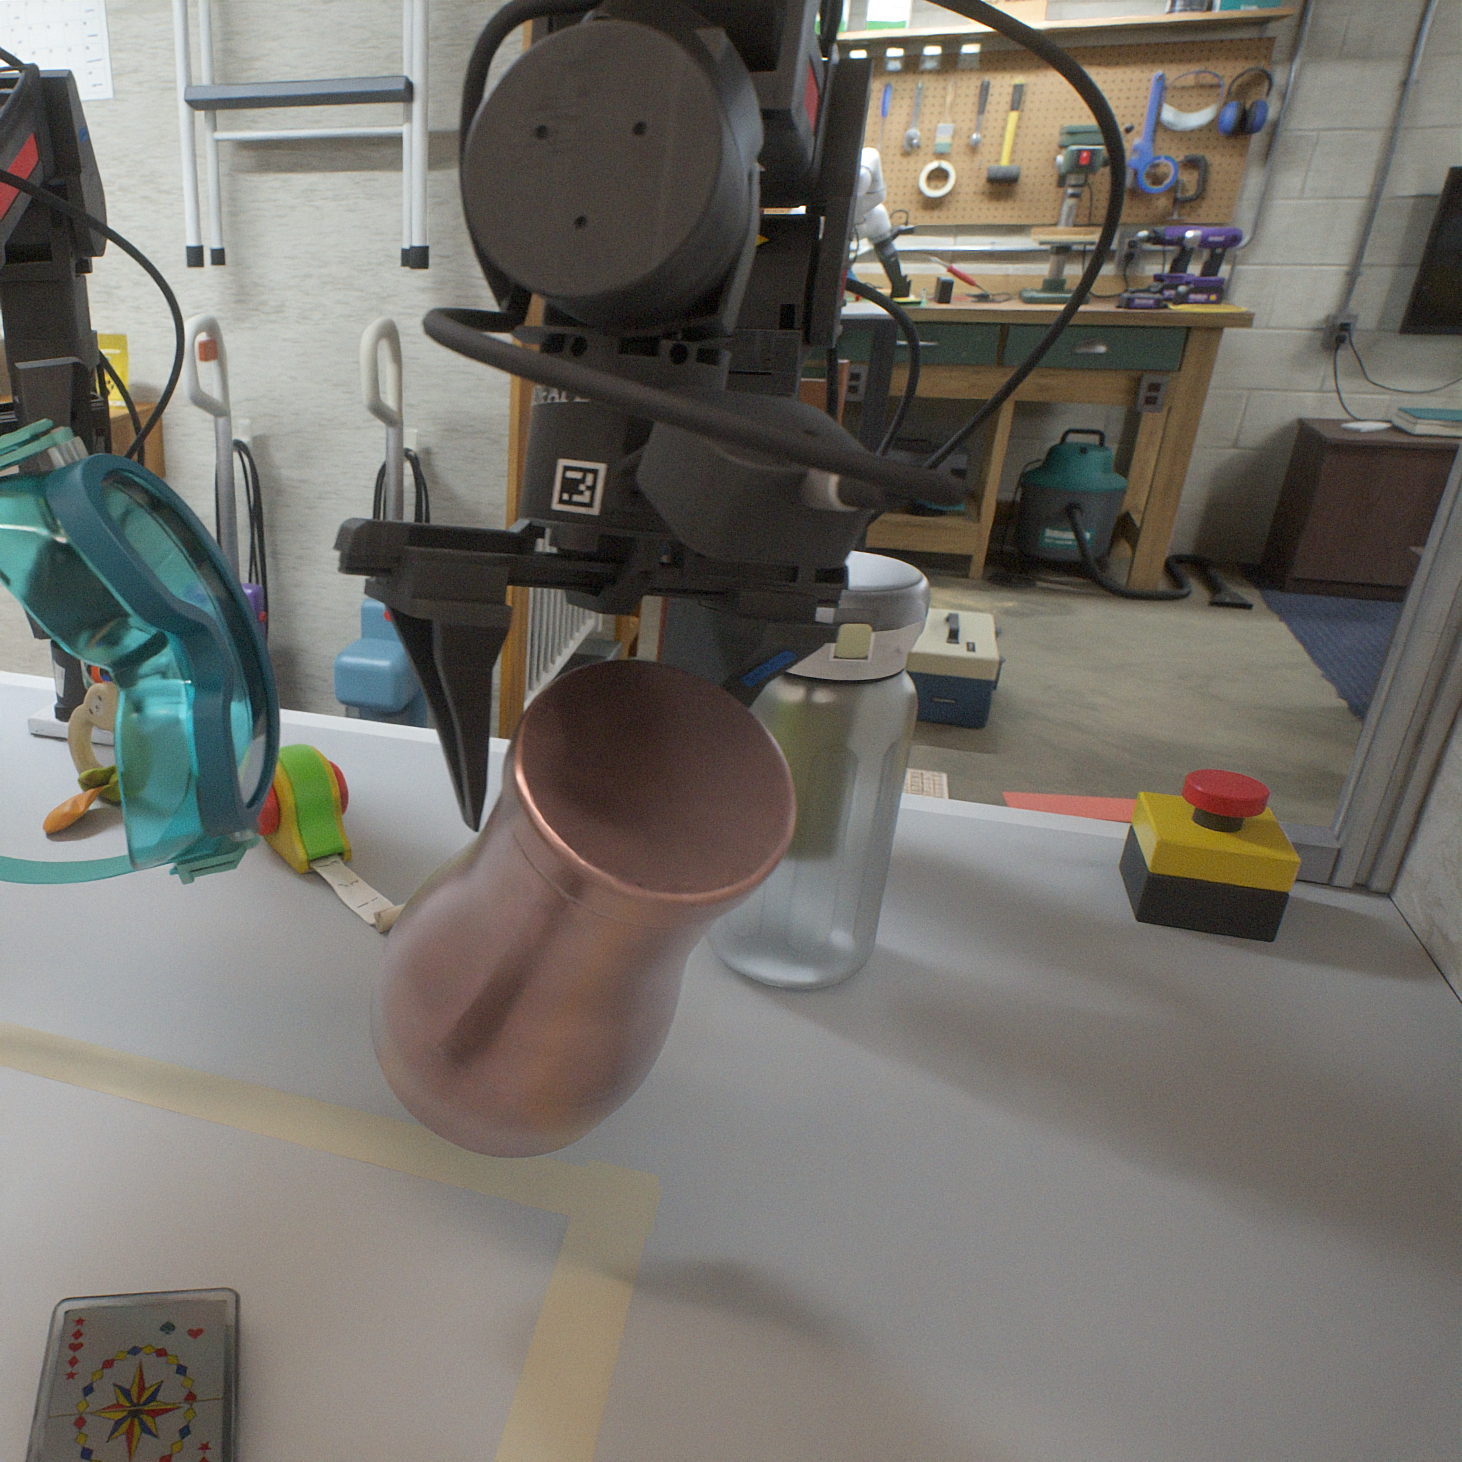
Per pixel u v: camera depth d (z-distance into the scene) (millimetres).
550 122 301
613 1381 455
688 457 308
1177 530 4585
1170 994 664
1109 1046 626
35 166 764
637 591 383
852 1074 609
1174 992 666
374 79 1890
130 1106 596
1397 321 4121
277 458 2315
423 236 1968
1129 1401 444
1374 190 4018
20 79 731
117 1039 643
